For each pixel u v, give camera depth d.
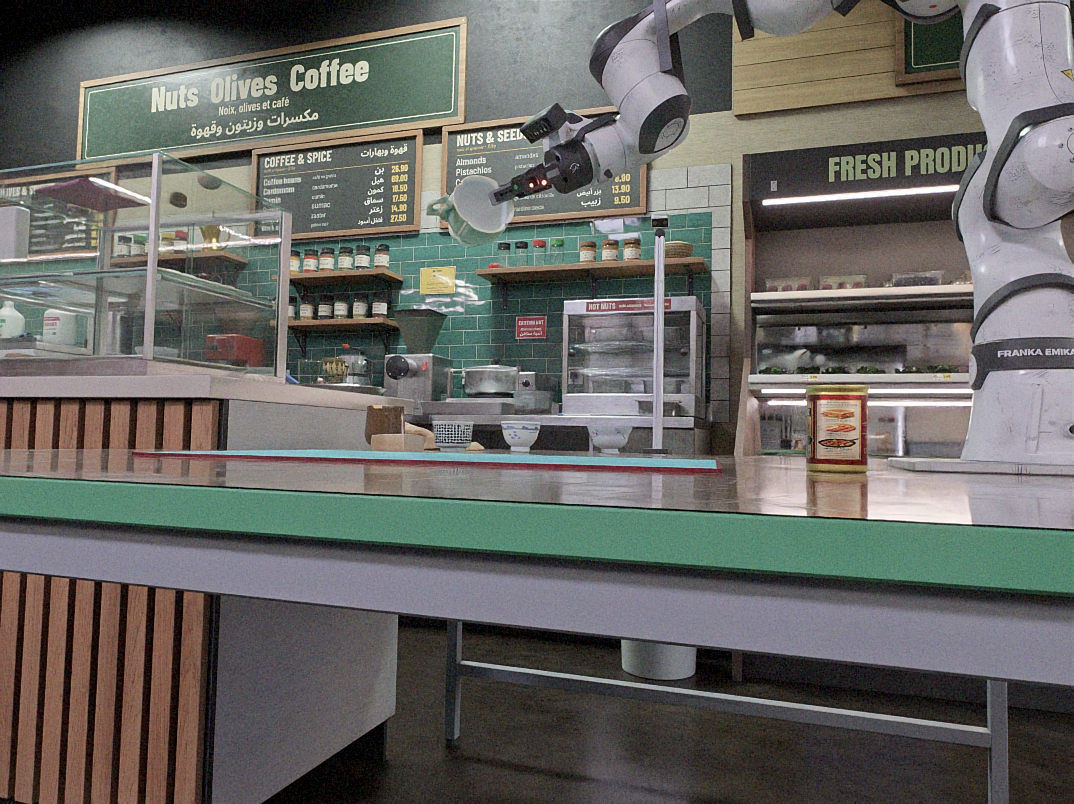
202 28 4.580
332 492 0.331
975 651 0.254
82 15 4.901
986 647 0.253
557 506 0.296
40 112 4.970
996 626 0.252
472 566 0.316
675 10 1.092
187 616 1.326
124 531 0.381
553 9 3.862
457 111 3.981
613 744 2.022
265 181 4.349
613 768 1.873
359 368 3.707
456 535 0.309
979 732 1.585
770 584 0.277
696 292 3.542
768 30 1.066
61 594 1.420
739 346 3.473
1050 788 1.815
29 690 1.432
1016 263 0.882
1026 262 0.876
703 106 3.590
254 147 4.374
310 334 4.200
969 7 0.931
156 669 1.341
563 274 3.649
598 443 1.578
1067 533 0.239
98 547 0.386
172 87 4.603
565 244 3.760
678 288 3.569
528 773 1.835
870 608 0.265
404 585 0.326
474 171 3.934
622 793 1.741
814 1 1.012
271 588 0.349
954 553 0.249
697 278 3.544
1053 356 0.846
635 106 1.107
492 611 0.312
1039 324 0.856
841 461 0.725
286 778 1.521
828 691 2.500
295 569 0.345
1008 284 0.872
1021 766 1.938
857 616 0.266
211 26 4.559
